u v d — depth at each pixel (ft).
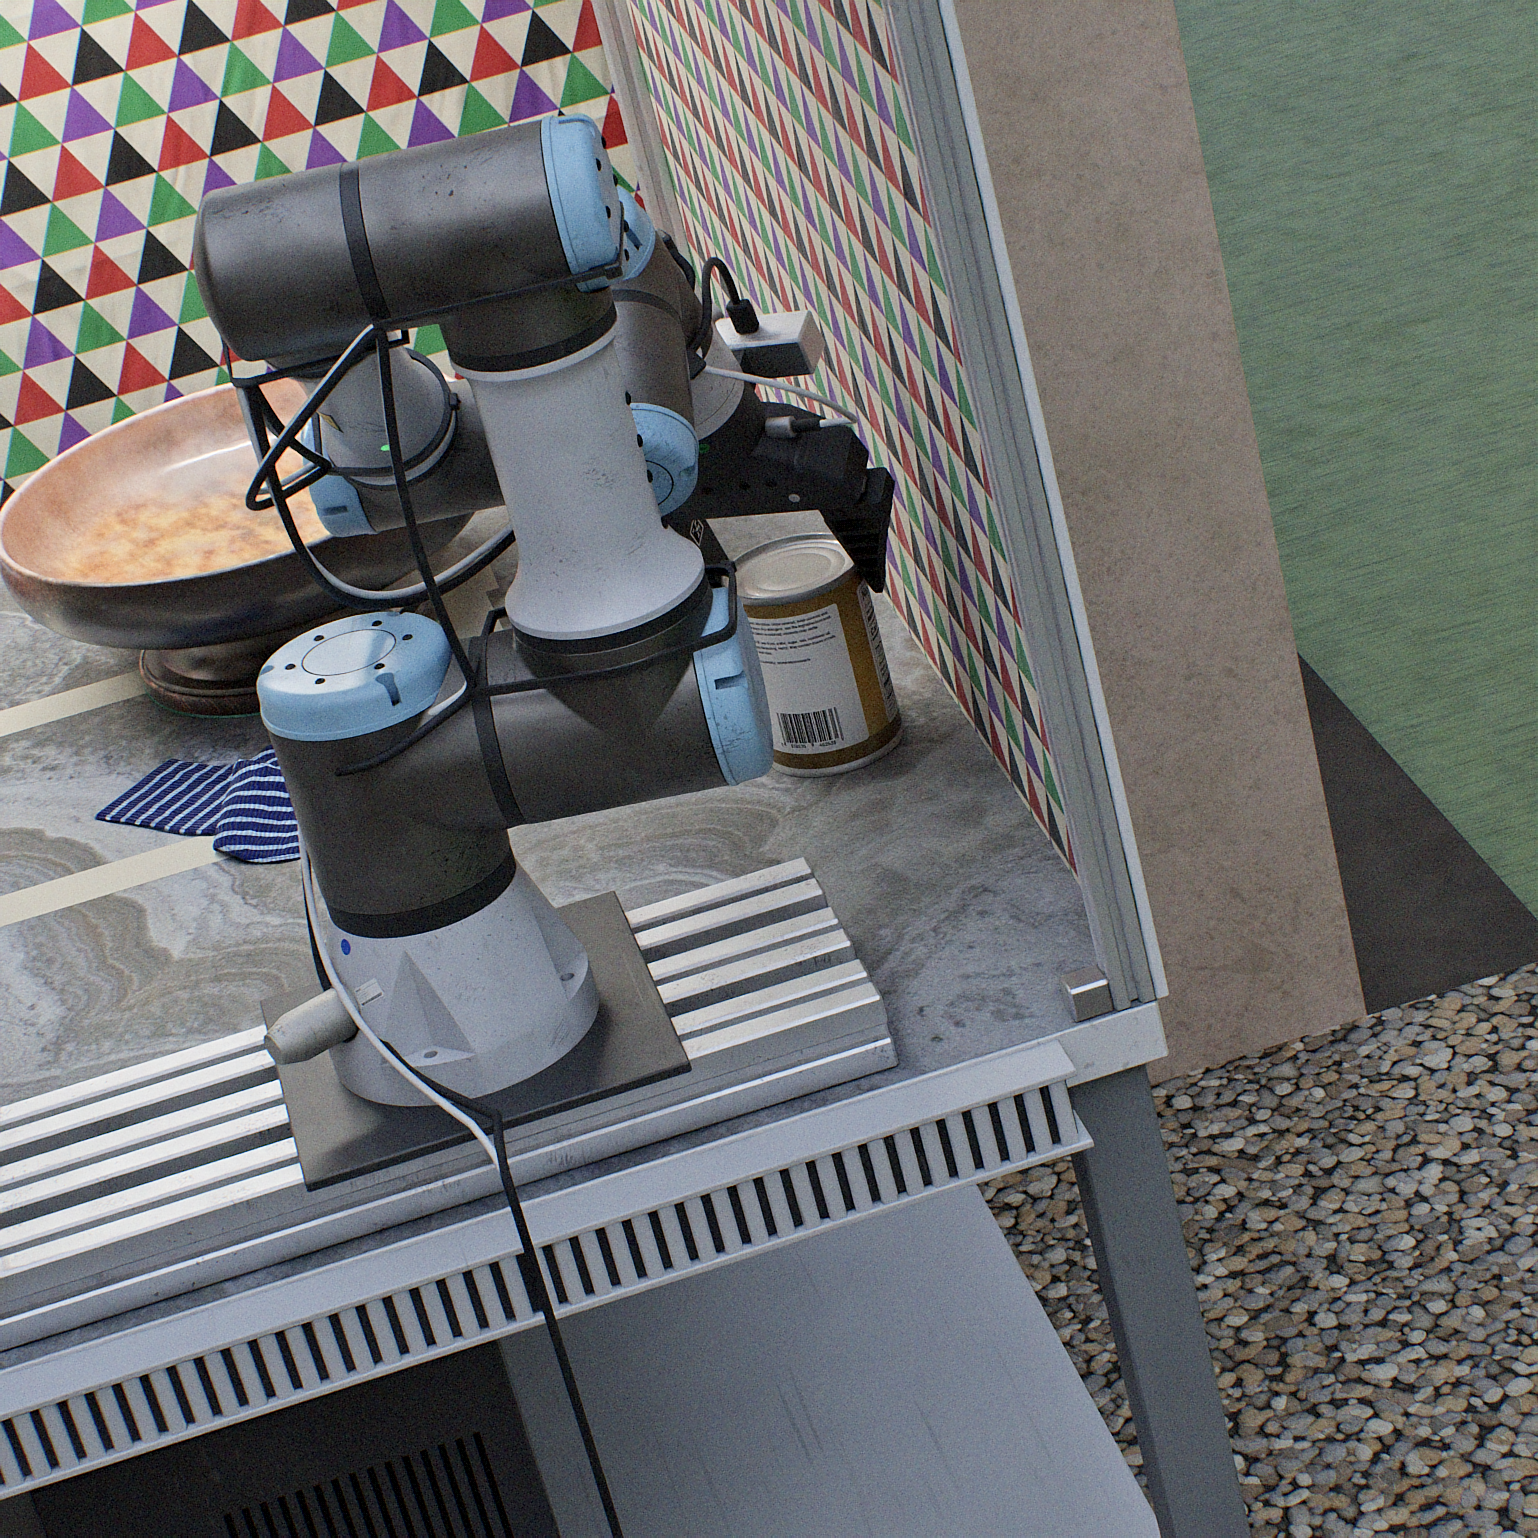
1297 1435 9.167
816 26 6.545
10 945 7.307
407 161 5.645
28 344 8.853
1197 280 9.643
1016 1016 6.334
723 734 5.965
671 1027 6.238
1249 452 9.860
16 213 8.729
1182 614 10.001
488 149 5.624
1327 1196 9.942
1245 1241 9.855
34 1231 6.172
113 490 8.339
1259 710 10.160
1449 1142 10.027
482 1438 7.387
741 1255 6.189
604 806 6.074
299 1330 6.077
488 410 5.787
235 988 6.979
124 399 8.950
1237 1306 9.635
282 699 5.989
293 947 7.062
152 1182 6.219
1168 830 10.245
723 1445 8.336
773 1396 8.444
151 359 8.926
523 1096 6.157
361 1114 6.218
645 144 8.918
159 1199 6.182
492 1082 6.180
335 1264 6.160
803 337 6.845
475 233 5.597
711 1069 6.208
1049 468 5.872
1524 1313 9.371
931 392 6.559
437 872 6.086
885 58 6.051
